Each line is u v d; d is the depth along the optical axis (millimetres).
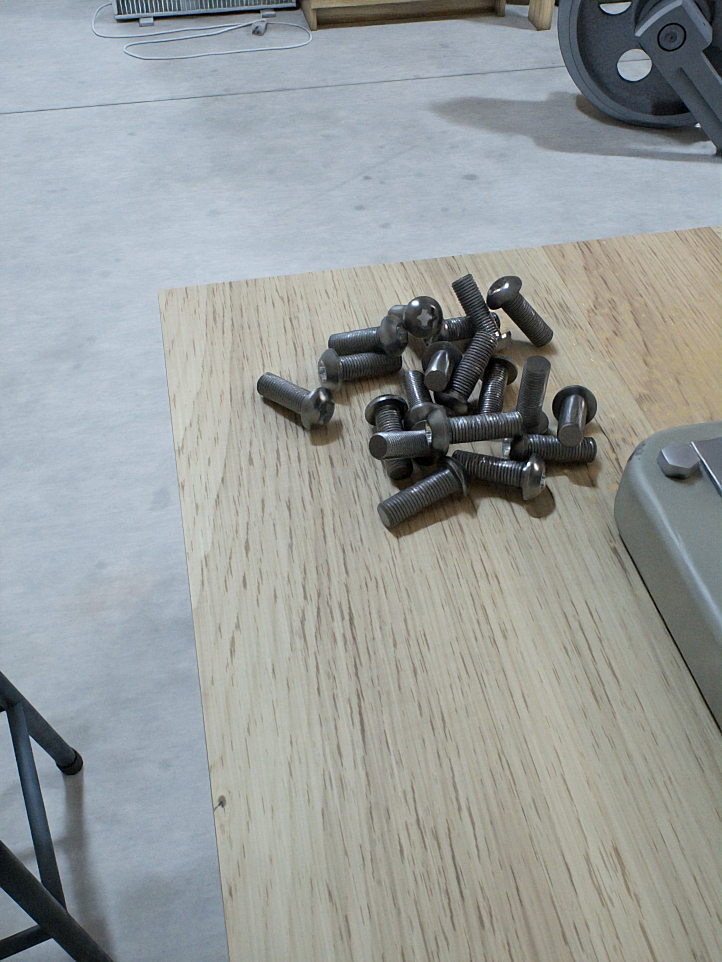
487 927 287
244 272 1751
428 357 455
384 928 286
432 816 310
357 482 413
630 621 364
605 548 389
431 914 289
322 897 292
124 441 1442
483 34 2513
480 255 535
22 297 1690
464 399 427
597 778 320
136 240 1820
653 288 515
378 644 356
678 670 350
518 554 386
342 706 338
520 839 305
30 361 1569
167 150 2064
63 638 1197
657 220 1889
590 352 477
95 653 1182
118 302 1683
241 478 414
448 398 427
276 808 312
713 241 547
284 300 504
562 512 402
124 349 1593
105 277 1735
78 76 2312
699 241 547
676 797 316
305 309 499
